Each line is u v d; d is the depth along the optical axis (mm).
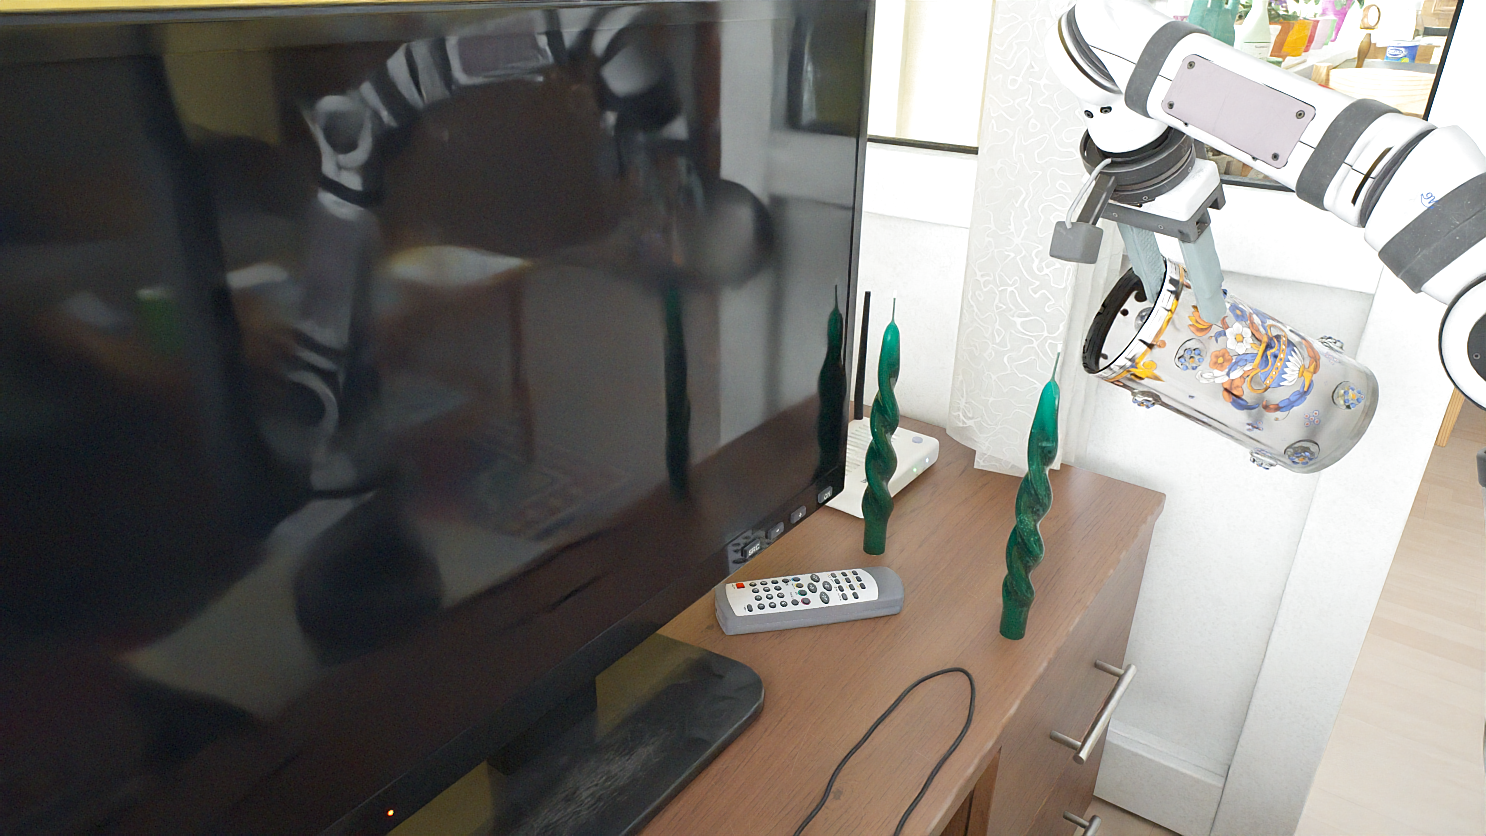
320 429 453
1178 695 1240
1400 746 1427
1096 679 1031
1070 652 880
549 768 667
